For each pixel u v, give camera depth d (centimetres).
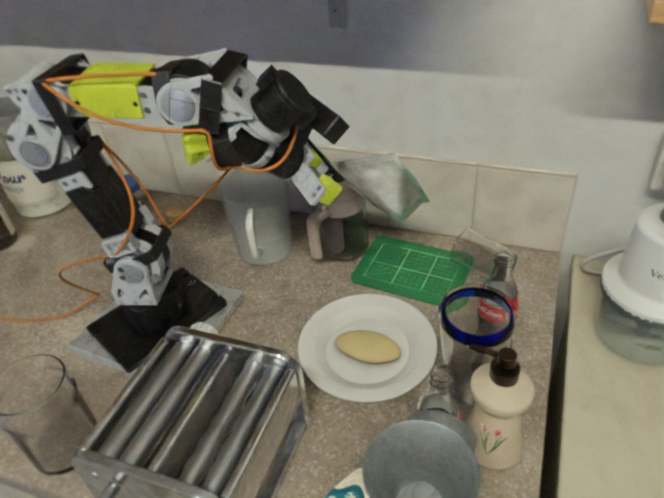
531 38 77.2
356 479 62.4
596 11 72.5
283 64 92.8
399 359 80.6
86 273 101.7
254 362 67.9
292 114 62.2
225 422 62.0
